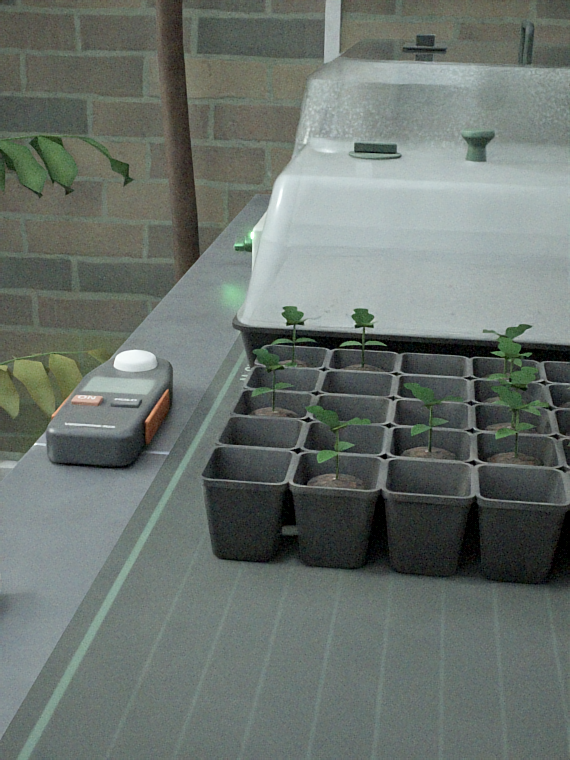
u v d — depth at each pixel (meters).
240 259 1.375
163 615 0.608
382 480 0.647
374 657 0.575
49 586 0.643
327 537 0.650
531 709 0.537
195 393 0.939
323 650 0.580
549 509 0.622
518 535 0.633
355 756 0.502
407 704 0.539
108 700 0.537
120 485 0.769
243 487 0.641
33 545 0.687
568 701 0.543
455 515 0.633
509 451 0.717
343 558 0.655
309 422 0.728
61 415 0.814
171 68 1.649
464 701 0.542
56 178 1.593
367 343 0.845
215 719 0.525
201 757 0.499
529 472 0.668
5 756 0.497
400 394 0.813
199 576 0.648
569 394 0.805
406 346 0.893
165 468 0.786
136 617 0.605
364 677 0.558
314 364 0.874
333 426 0.650
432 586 0.643
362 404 0.774
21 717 0.523
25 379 1.662
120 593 0.628
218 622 0.603
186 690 0.545
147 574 0.649
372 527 0.709
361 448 0.729
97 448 0.790
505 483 0.671
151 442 0.840
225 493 0.646
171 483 0.764
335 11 1.725
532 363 0.853
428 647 0.584
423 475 0.676
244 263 1.357
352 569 0.659
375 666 0.567
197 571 0.653
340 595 0.631
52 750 0.502
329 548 0.653
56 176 1.594
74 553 0.679
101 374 0.897
